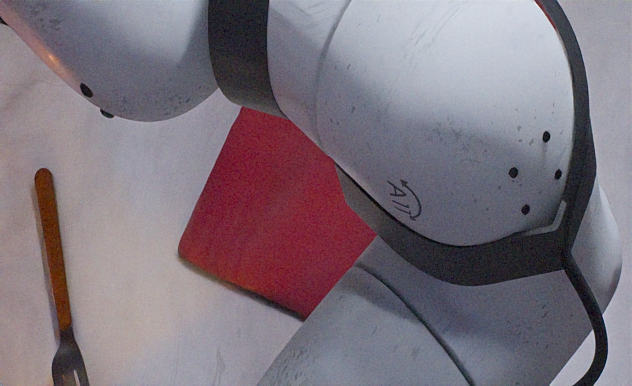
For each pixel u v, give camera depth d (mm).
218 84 652
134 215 1345
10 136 1409
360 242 1272
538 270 621
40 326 1323
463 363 643
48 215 1347
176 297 1303
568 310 655
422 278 650
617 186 1249
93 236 1346
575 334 668
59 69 673
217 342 1278
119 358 1293
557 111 600
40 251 1353
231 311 1286
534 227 612
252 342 1270
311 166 1305
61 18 652
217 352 1274
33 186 1381
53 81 1422
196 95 667
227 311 1287
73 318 1319
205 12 648
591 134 624
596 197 643
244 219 1304
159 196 1346
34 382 1303
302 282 1264
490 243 609
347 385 639
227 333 1279
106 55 648
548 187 607
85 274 1333
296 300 1262
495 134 586
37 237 1359
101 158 1376
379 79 594
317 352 650
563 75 603
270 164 1321
